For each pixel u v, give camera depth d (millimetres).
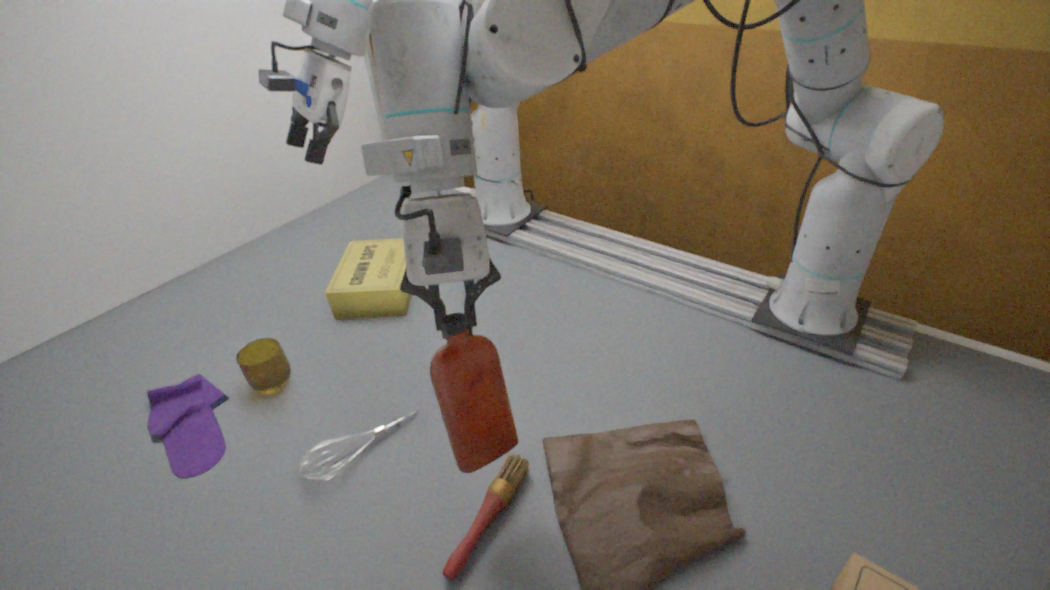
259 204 1454
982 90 1254
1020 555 702
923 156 809
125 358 1105
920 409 899
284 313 1200
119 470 883
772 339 1052
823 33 718
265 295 1259
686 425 852
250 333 1150
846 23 709
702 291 1137
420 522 782
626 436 871
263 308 1219
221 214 1380
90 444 929
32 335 1140
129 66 1125
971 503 763
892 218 1511
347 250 1260
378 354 1076
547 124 2080
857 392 935
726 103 1625
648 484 765
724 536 714
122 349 1129
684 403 935
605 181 2052
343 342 1111
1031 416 876
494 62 476
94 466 892
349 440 908
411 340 1105
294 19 807
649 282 1176
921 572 692
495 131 1259
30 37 991
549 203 2293
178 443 918
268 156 1431
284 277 1316
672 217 1953
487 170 1321
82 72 1067
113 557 763
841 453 839
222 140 1323
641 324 1108
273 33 1339
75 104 1074
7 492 860
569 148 2075
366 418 944
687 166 1811
